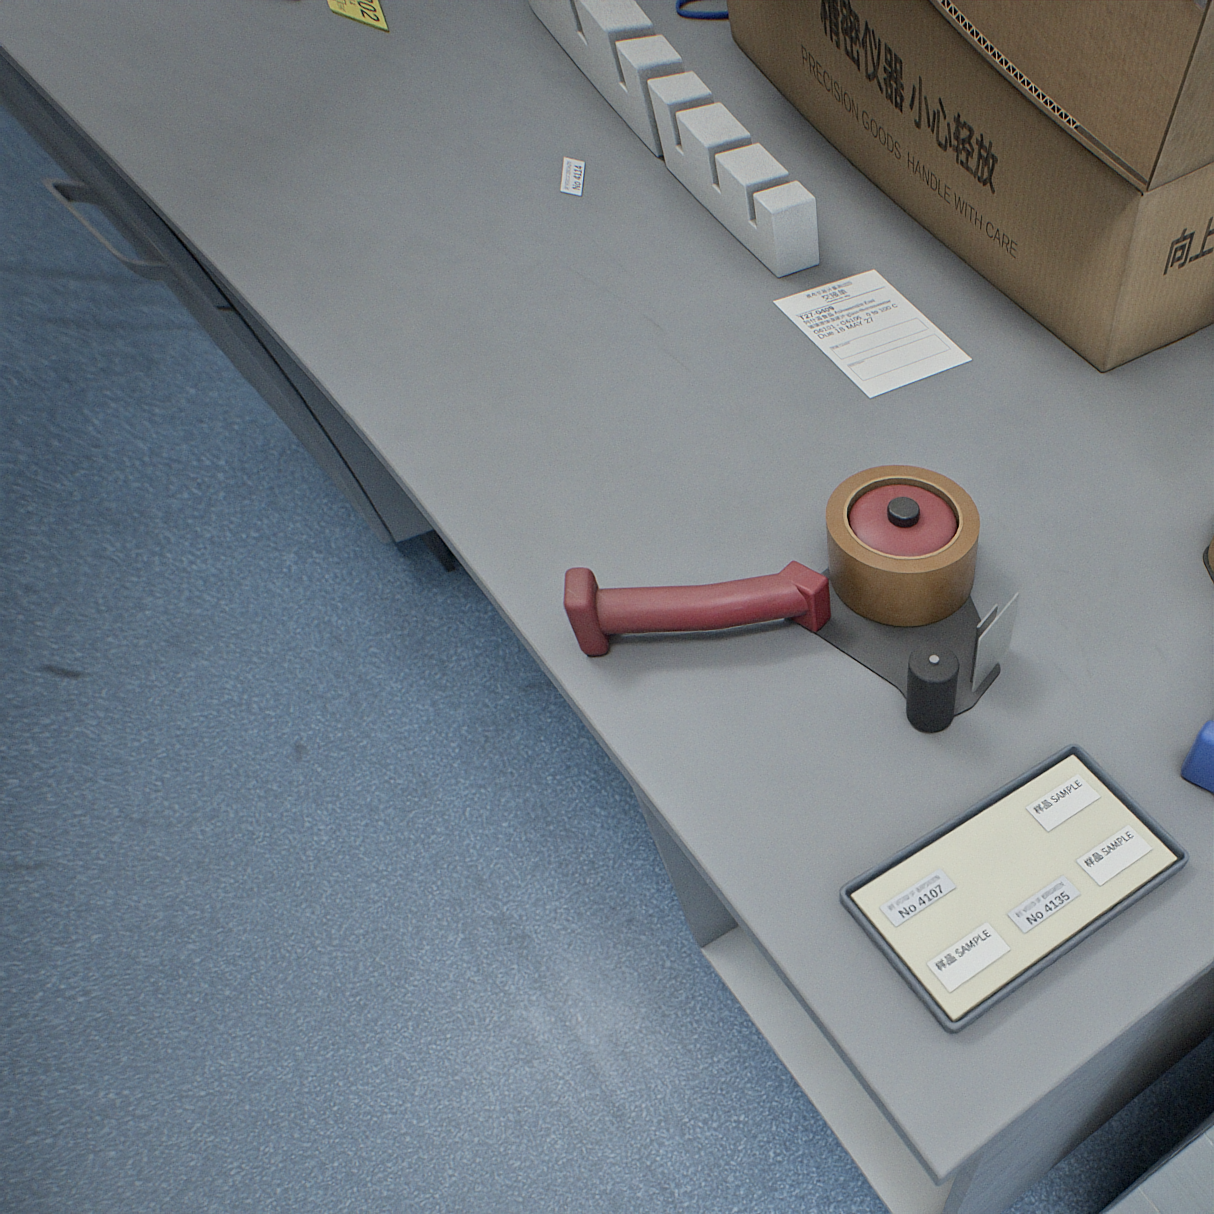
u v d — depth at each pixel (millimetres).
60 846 1429
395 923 1412
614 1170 1271
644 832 1525
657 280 812
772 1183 1280
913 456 737
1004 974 521
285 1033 1321
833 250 860
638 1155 1282
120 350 1900
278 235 768
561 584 640
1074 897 549
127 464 1780
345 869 1447
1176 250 758
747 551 671
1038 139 742
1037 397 786
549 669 607
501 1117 1291
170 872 1421
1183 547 715
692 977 1412
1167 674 652
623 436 716
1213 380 819
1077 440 764
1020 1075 502
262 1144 1251
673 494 692
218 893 1411
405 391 714
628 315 786
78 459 1769
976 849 560
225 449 1830
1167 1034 852
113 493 1746
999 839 565
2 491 1715
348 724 1572
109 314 1935
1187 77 643
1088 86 902
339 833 1475
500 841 1494
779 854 555
